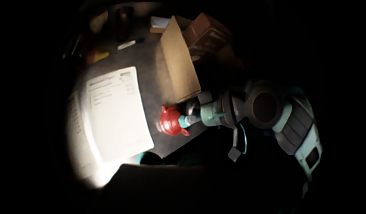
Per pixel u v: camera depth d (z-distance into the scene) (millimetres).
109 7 123
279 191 869
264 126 100
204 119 191
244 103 118
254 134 3356
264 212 666
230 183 2024
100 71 212
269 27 525
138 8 240
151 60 333
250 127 3043
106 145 208
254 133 3360
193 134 402
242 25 617
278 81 1028
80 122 153
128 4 181
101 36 194
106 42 216
